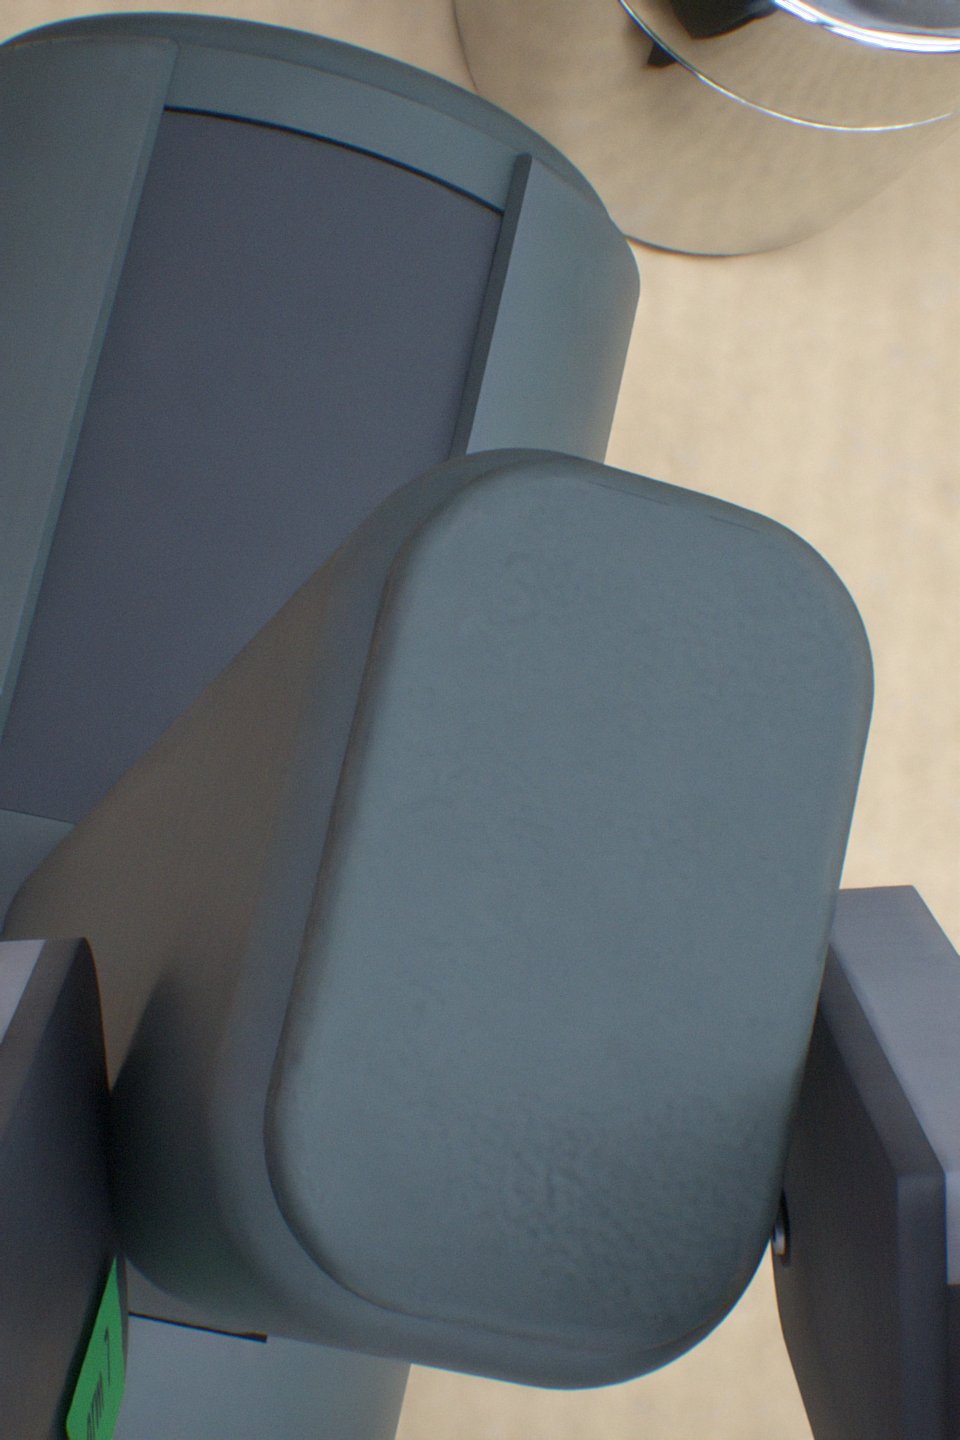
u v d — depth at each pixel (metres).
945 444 0.320
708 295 0.315
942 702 0.315
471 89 0.311
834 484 0.315
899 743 0.313
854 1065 0.100
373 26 0.308
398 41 0.309
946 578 0.317
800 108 0.271
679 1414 0.295
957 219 0.325
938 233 0.324
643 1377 0.294
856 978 0.109
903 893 0.120
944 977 0.109
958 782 0.314
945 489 0.319
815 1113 0.110
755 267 0.317
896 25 0.258
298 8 0.306
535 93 0.295
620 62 0.278
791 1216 0.120
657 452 0.310
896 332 0.320
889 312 0.320
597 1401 0.292
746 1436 0.296
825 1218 0.108
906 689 0.314
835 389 0.317
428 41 0.310
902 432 0.319
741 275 0.316
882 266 0.321
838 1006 0.106
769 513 0.313
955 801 0.314
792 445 0.315
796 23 0.256
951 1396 0.091
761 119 0.274
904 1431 0.091
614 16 0.273
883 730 0.312
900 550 0.316
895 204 0.323
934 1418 0.091
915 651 0.315
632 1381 0.294
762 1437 0.297
